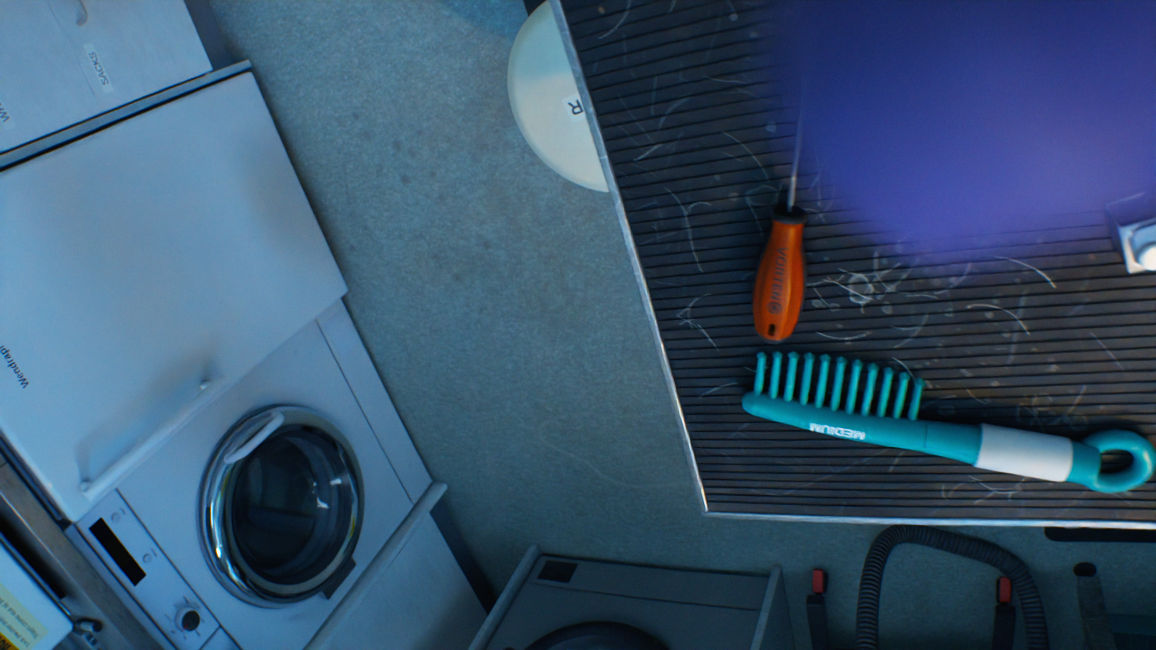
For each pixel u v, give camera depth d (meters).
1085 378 0.324
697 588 1.659
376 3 1.249
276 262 1.449
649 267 0.403
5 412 0.954
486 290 1.517
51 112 1.053
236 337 1.351
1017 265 0.312
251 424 1.411
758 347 0.400
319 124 1.461
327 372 1.648
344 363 1.700
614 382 1.507
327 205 1.578
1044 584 1.316
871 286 0.352
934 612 1.483
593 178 0.845
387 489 1.796
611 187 0.384
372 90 1.359
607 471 1.664
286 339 1.464
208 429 1.353
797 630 1.704
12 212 0.976
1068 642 1.368
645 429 1.543
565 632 1.604
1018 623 1.399
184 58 1.282
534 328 1.518
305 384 1.587
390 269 1.603
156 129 1.204
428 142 1.373
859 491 0.424
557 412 1.626
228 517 1.328
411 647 1.783
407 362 1.751
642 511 1.691
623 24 0.334
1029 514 0.381
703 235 0.379
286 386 1.538
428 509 1.891
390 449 1.820
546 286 1.445
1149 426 0.322
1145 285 0.290
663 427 1.519
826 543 1.505
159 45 1.233
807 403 0.396
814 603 1.479
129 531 1.177
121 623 1.087
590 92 0.361
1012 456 0.341
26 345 0.988
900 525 1.347
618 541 1.790
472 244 1.465
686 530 1.665
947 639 1.512
